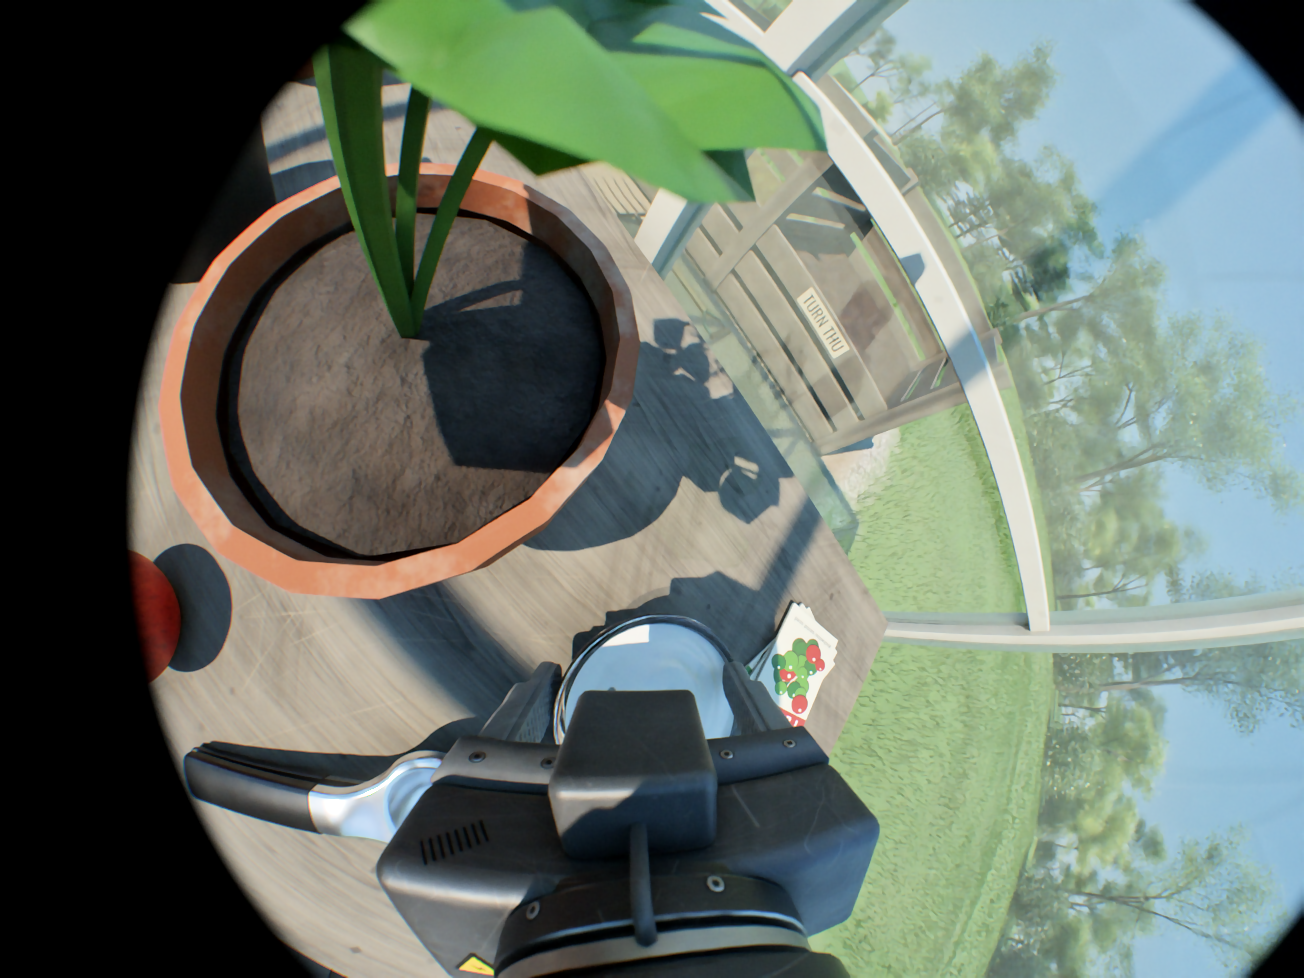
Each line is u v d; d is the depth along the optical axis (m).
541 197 0.072
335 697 0.068
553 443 0.087
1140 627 0.223
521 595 0.155
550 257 0.089
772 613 0.283
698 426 0.261
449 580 0.128
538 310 0.082
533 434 0.082
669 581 0.223
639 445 0.223
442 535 0.063
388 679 0.093
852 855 0.050
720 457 0.272
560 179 0.183
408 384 0.053
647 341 0.237
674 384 0.250
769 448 0.314
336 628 0.078
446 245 0.058
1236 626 0.139
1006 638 0.340
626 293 0.095
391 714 0.089
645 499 0.221
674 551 0.230
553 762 0.060
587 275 0.094
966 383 0.211
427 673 0.109
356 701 0.077
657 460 0.231
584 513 0.190
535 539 0.166
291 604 0.060
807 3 0.068
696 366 0.268
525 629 0.153
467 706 0.120
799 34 0.086
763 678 0.250
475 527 0.070
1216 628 0.156
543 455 0.085
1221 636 0.153
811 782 0.069
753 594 0.272
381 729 0.082
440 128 0.094
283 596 0.057
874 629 0.390
